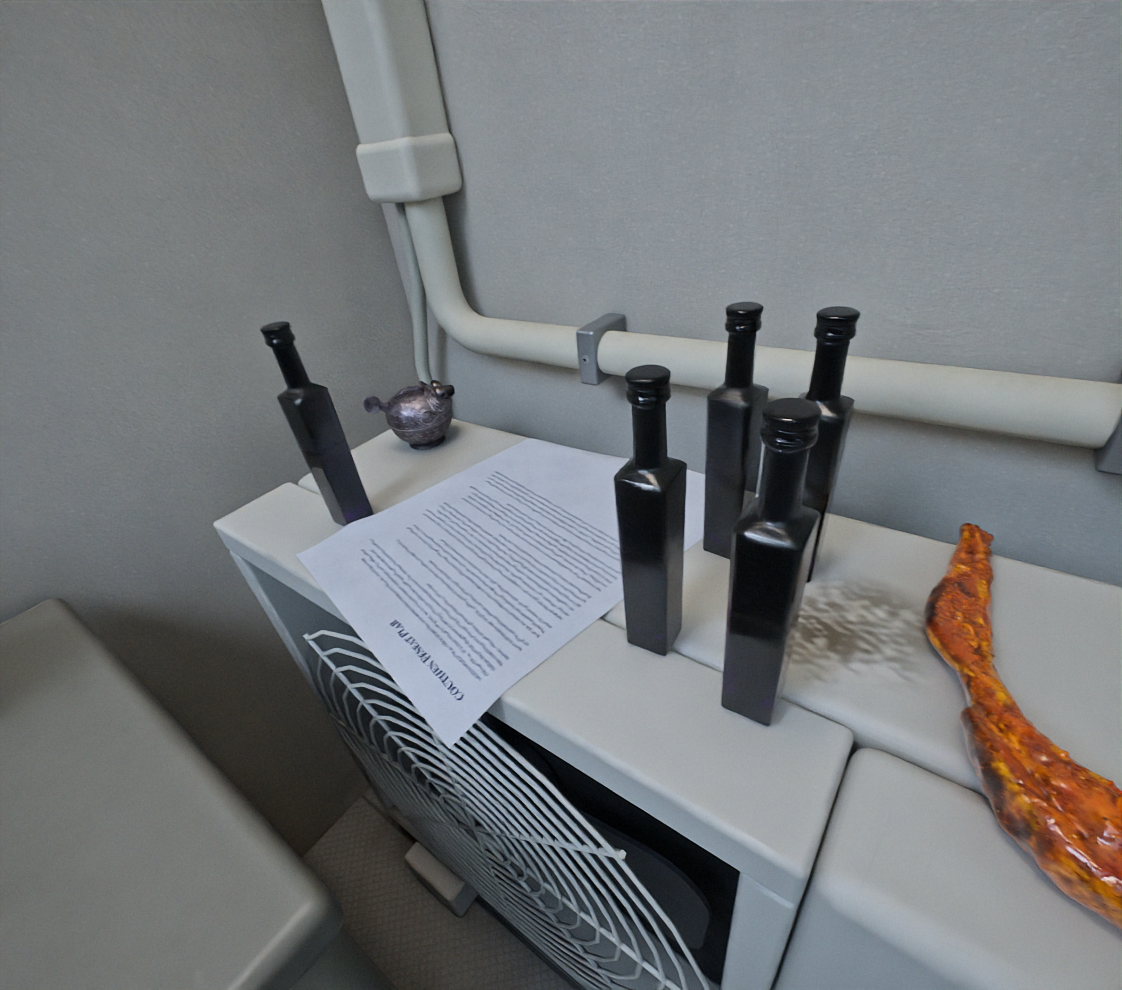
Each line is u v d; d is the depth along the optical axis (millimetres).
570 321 545
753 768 245
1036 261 324
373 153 495
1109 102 277
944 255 347
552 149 463
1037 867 203
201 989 223
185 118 455
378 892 730
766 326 436
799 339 426
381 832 793
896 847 213
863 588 324
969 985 185
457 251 584
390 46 443
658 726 267
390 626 343
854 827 221
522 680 298
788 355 399
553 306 548
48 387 431
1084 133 287
